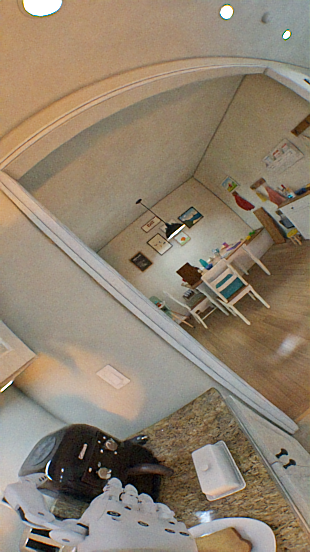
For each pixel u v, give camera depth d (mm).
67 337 645
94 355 646
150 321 625
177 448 404
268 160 2038
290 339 1401
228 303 2136
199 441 386
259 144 1915
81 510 207
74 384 651
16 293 640
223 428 382
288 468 181
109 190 2006
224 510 106
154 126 1366
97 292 639
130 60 500
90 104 602
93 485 204
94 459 279
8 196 612
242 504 104
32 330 645
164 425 542
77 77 505
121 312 641
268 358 1433
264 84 920
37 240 634
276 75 617
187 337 643
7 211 630
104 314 641
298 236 2644
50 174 1144
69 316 642
